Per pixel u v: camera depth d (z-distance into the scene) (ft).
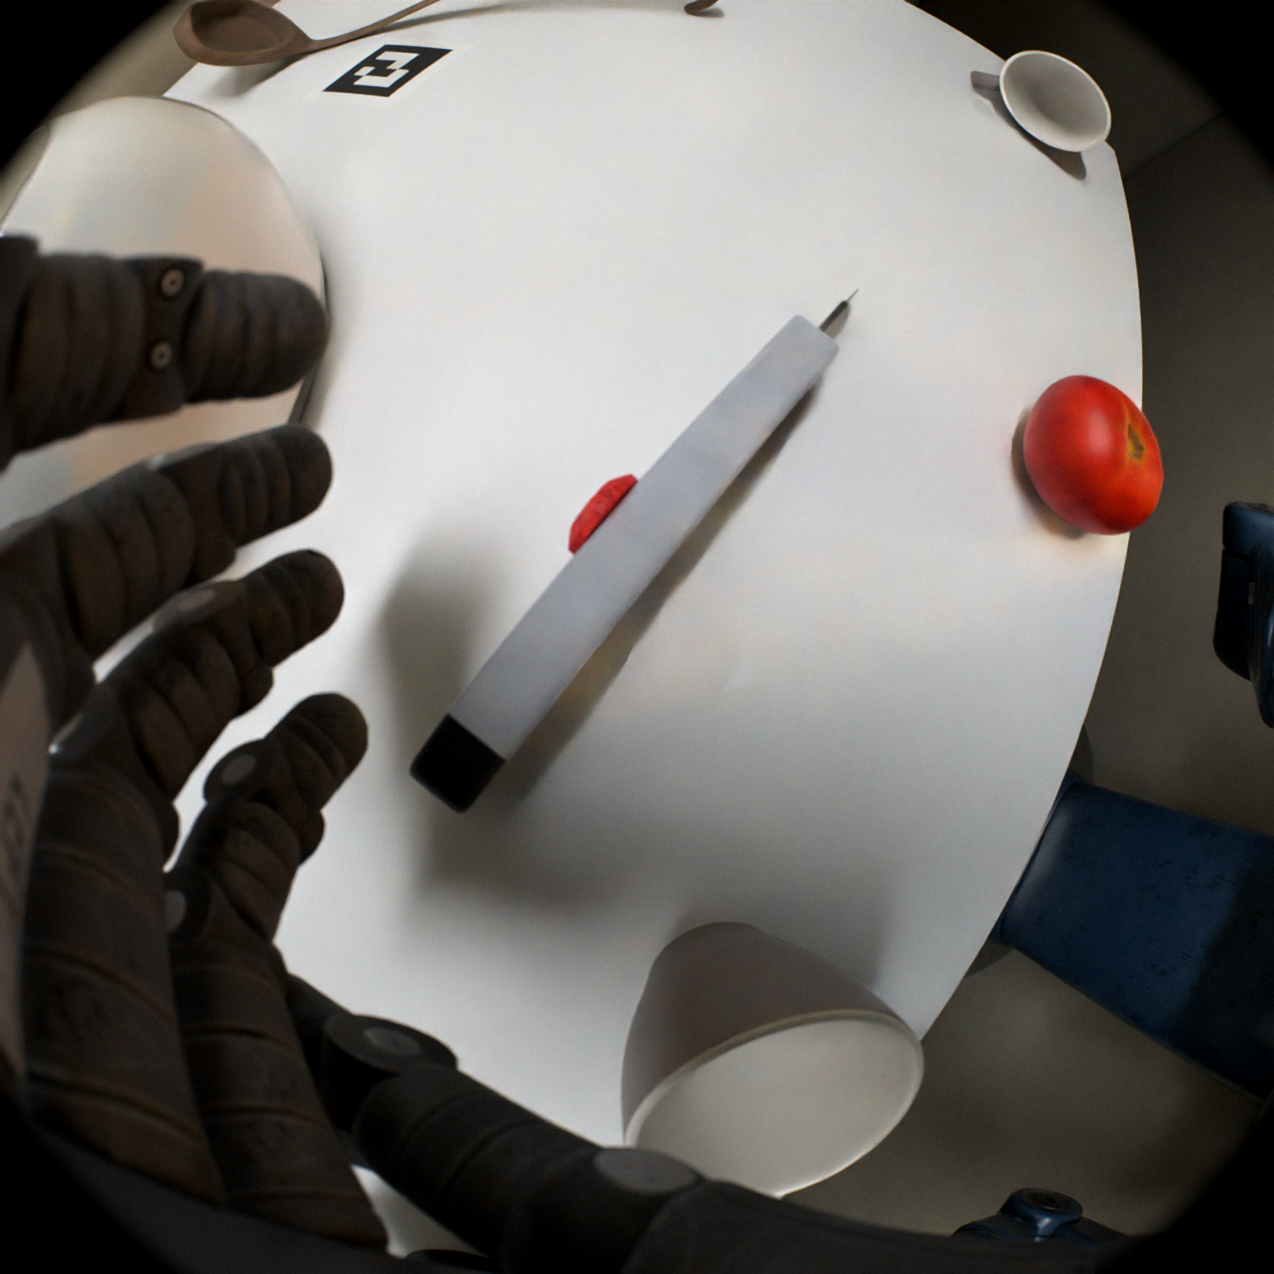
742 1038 0.337
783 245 0.608
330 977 0.553
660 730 0.597
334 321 0.544
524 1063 0.583
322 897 0.553
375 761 0.561
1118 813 1.897
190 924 0.196
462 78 0.546
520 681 0.427
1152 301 3.252
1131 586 3.153
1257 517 0.607
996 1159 1.809
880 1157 2.573
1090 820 2.033
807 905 0.622
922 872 0.641
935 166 0.641
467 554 0.570
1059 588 0.663
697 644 0.600
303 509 0.290
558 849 0.586
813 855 0.621
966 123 0.656
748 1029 0.342
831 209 0.616
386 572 0.560
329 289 0.541
